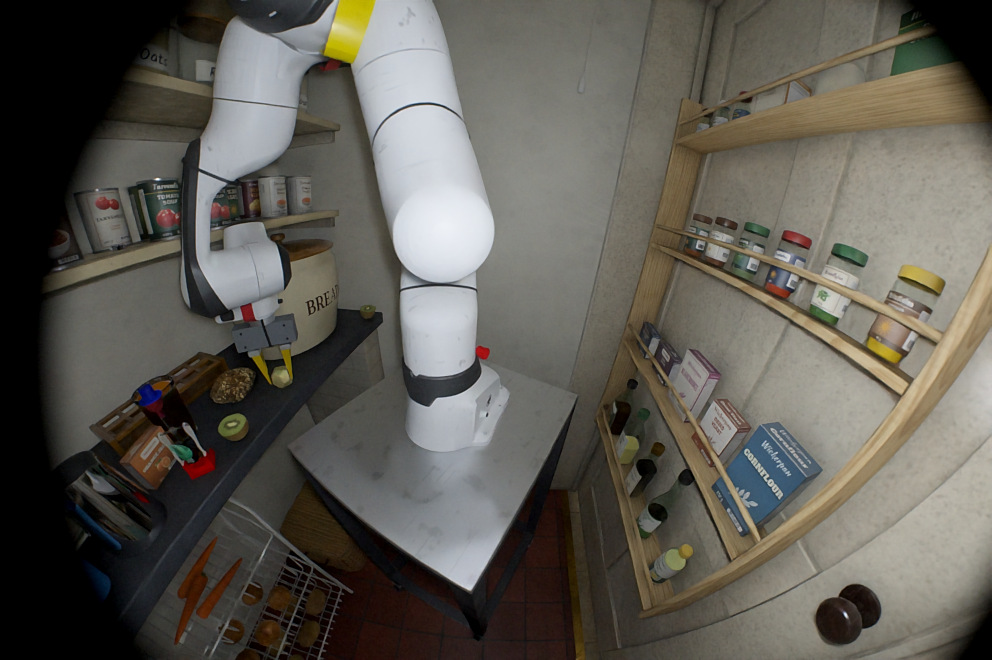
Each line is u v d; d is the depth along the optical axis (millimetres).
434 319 325
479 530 319
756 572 288
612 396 918
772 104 249
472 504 350
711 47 418
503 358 985
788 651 183
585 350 925
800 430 296
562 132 618
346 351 664
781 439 277
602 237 781
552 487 1334
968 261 95
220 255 237
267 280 306
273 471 718
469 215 213
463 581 256
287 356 459
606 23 441
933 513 104
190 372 359
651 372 658
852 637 107
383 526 288
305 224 658
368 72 157
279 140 208
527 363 1000
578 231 771
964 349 87
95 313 167
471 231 219
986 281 62
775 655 195
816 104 175
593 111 586
